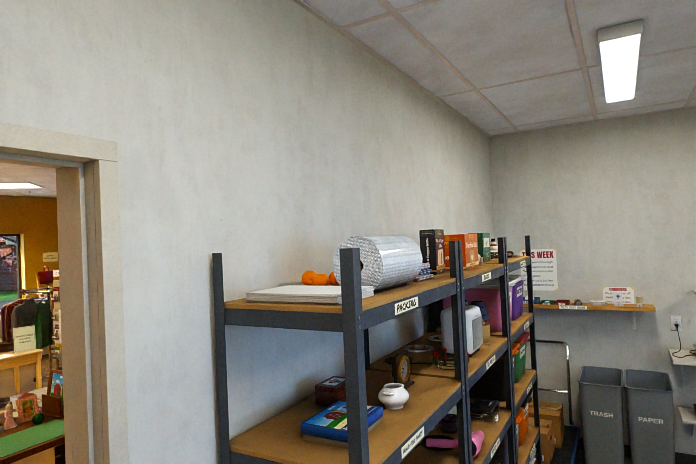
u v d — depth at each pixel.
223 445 1.308
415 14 1.922
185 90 1.297
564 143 4.057
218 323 1.314
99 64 1.082
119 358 1.077
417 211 2.743
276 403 1.566
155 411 1.166
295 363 1.666
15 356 5.282
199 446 1.279
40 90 0.968
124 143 1.128
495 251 3.141
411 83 2.758
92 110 1.063
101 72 1.086
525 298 4.085
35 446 2.504
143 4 1.193
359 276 1.125
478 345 2.199
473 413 2.382
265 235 1.559
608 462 3.446
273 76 1.637
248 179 1.501
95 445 1.071
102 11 1.095
